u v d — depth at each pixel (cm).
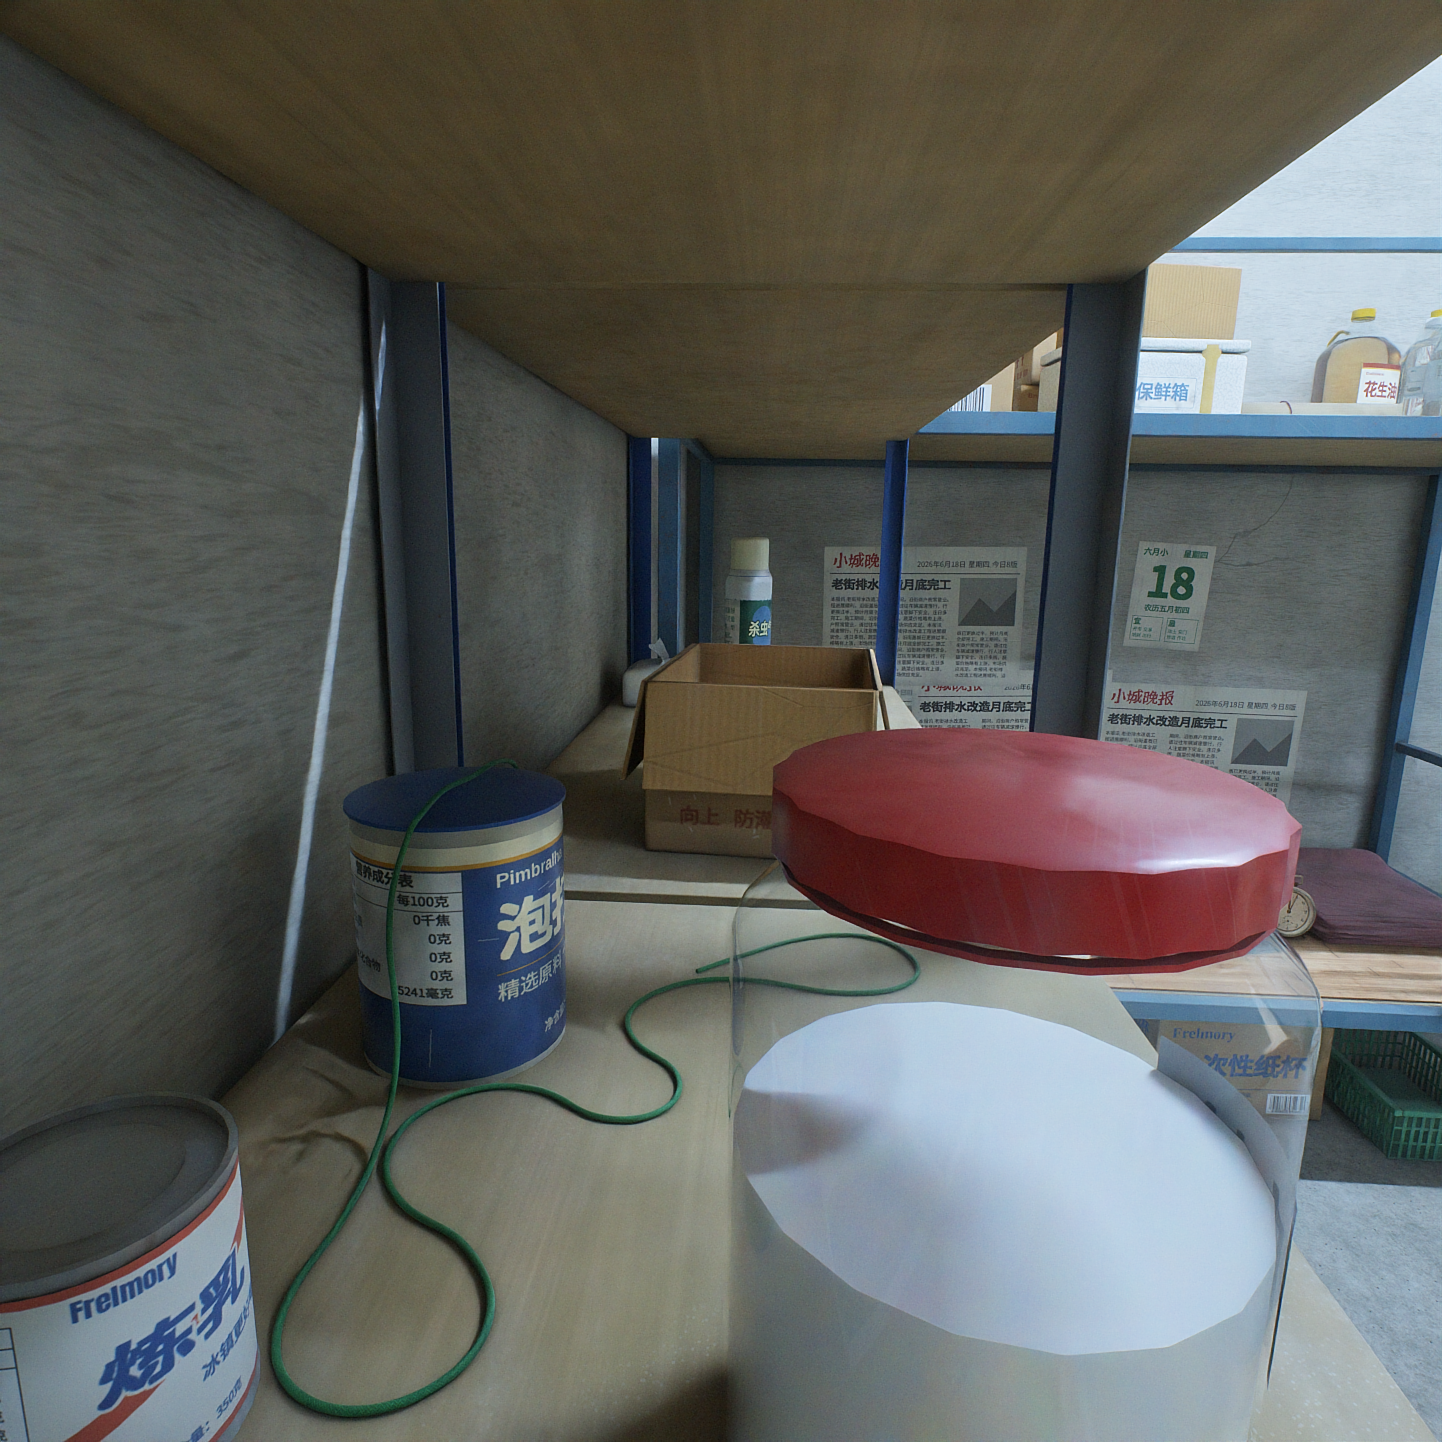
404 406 57.6
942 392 95.9
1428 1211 173.3
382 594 58.1
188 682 39.1
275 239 44.8
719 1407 26.9
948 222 43.5
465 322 66.8
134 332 35.2
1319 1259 161.3
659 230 45.4
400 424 57.9
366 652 56.0
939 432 153.0
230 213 41.1
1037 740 25.1
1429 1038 233.8
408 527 59.1
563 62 29.1
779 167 37.2
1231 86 29.9
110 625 34.4
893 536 150.7
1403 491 234.1
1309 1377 28.2
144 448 36.0
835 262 50.3
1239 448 188.7
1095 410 55.1
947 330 66.6
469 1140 38.4
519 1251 32.6
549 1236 33.3
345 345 52.2
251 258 42.8
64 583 32.2
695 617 251.8
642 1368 28.1
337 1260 32.0
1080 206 41.0
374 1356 28.4
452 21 26.9
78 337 32.5
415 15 26.6
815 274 52.7
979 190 39.3
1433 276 223.9
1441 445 175.8
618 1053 44.9
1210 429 150.2
